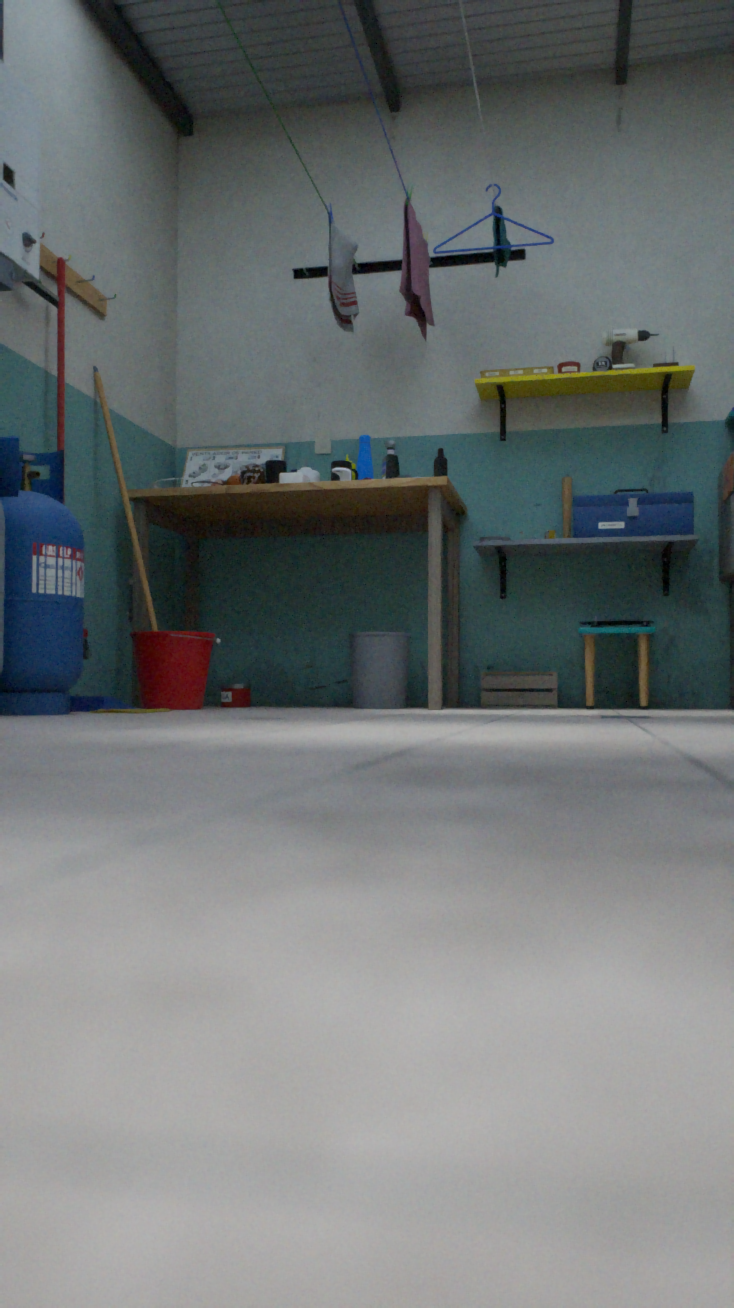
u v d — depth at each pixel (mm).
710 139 3859
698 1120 159
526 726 1886
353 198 4140
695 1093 170
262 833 474
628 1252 122
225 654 4184
